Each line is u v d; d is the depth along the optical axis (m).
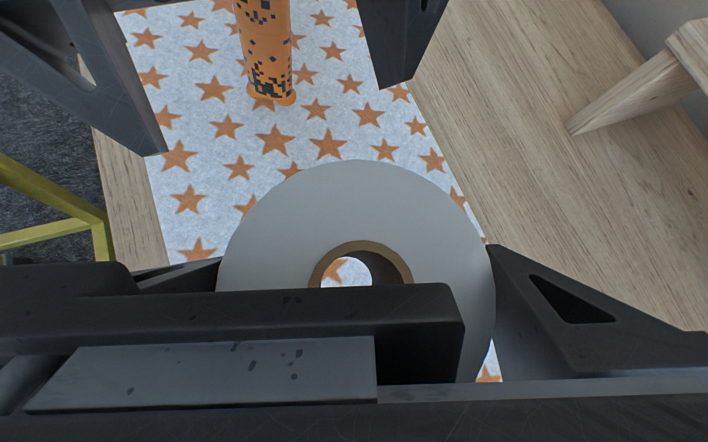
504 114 0.327
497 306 0.090
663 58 0.246
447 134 0.303
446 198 0.092
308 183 0.088
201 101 0.259
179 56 0.269
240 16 0.196
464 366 0.085
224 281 0.081
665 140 0.363
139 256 0.214
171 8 0.284
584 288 0.077
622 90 0.278
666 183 0.340
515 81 0.347
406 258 0.088
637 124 0.363
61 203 0.591
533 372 0.072
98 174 0.935
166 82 0.258
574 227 0.296
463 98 0.323
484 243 0.267
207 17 0.289
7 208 0.858
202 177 0.238
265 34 0.203
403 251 0.088
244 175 0.245
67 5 0.062
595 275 0.282
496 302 0.091
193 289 0.074
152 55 0.264
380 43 0.099
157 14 0.279
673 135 0.369
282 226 0.085
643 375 0.058
